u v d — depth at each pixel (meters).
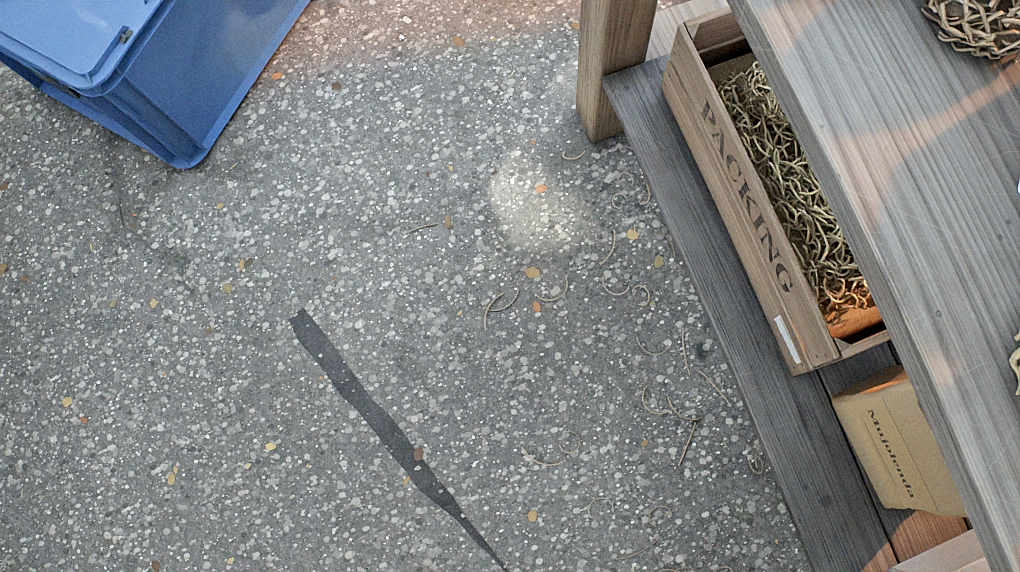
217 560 1.170
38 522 1.189
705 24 0.876
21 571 1.175
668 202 1.004
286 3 1.302
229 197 1.281
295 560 1.167
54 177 1.301
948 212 0.417
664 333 1.214
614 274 1.234
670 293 1.226
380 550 1.166
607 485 1.174
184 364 1.230
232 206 1.278
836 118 0.430
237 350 1.232
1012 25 0.416
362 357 1.223
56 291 1.261
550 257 1.243
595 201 1.258
